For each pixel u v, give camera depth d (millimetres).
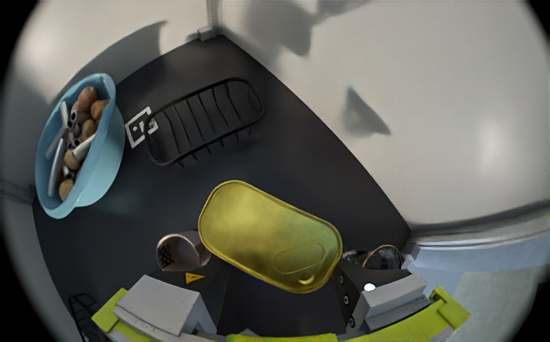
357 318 53
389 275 66
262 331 208
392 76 201
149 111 305
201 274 75
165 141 295
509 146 78
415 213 313
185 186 278
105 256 174
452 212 217
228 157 315
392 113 241
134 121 288
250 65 410
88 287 115
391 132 265
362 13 163
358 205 340
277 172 327
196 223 261
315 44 265
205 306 57
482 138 120
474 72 91
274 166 329
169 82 341
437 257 771
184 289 55
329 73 290
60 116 133
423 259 922
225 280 92
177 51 383
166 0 227
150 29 267
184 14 308
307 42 273
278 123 364
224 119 335
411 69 169
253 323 213
